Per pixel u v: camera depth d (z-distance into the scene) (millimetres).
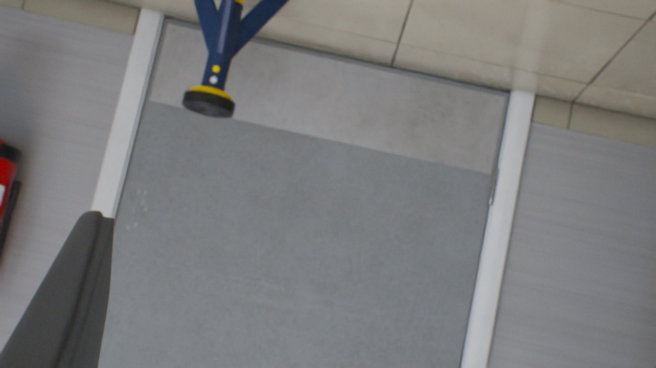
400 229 2952
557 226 2969
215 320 2890
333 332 2897
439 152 2992
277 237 2935
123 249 2913
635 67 2690
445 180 2981
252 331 2889
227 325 2889
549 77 2874
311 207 2953
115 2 3019
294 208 2951
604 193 2990
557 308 2930
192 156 2964
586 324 2926
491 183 2984
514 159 2982
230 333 2886
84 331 106
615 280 2950
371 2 2633
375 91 3015
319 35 2927
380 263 2934
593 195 2988
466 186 2980
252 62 3015
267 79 3008
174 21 3028
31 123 2960
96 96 2980
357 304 2913
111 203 2920
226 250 2924
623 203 2987
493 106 3021
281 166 2969
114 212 2927
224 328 2888
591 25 2500
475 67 2915
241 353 2878
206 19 2638
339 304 2911
